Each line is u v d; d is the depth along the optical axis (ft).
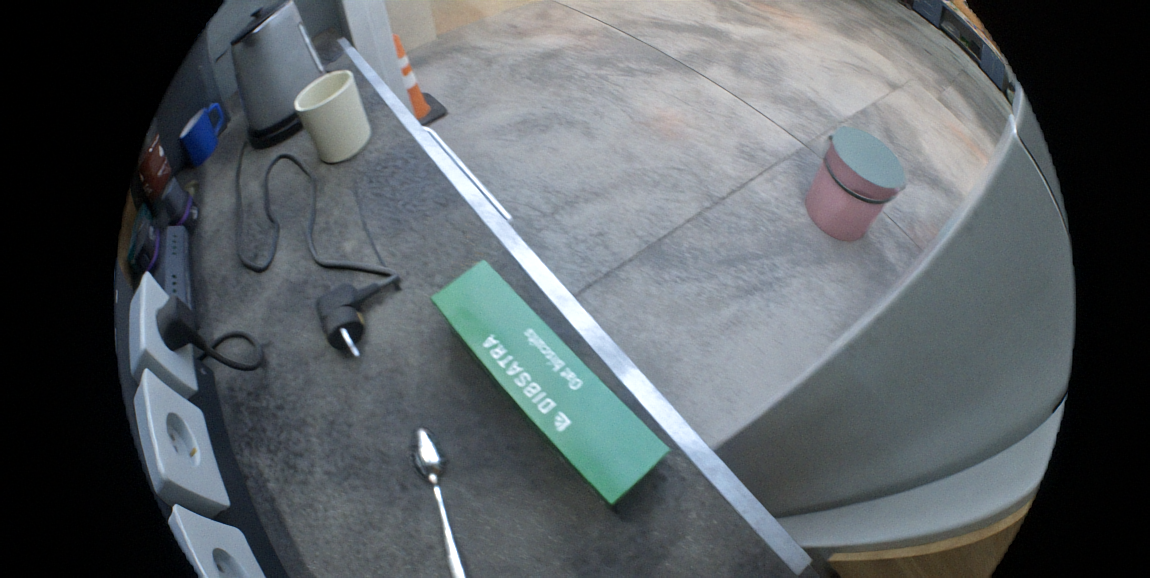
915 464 0.730
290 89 1.481
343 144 1.451
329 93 1.428
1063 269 0.242
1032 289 0.338
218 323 1.157
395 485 0.963
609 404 0.901
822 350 4.222
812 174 5.501
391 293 1.227
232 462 0.895
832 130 6.082
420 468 0.960
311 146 1.588
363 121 1.488
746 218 5.041
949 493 0.551
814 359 4.174
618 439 0.865
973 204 0.402
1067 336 0.249
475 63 6.726
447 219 1.361
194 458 0.577
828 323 4.377
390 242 1.318
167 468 0.400
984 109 8.358
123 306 0.474
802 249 4.847
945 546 0.448
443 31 7.436
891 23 10.462
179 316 0.661
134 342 0.491
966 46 12.117
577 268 4.648
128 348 0.471
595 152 5.523
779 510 1.482
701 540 0.919
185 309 0.710
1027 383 0.385
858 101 6.690
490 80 6.416
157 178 1.301
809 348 4.234
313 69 1.562
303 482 0.938
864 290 4.595
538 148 5.554
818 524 1.067
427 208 1.385
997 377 0.458
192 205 1.348
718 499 0.967
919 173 5.794
